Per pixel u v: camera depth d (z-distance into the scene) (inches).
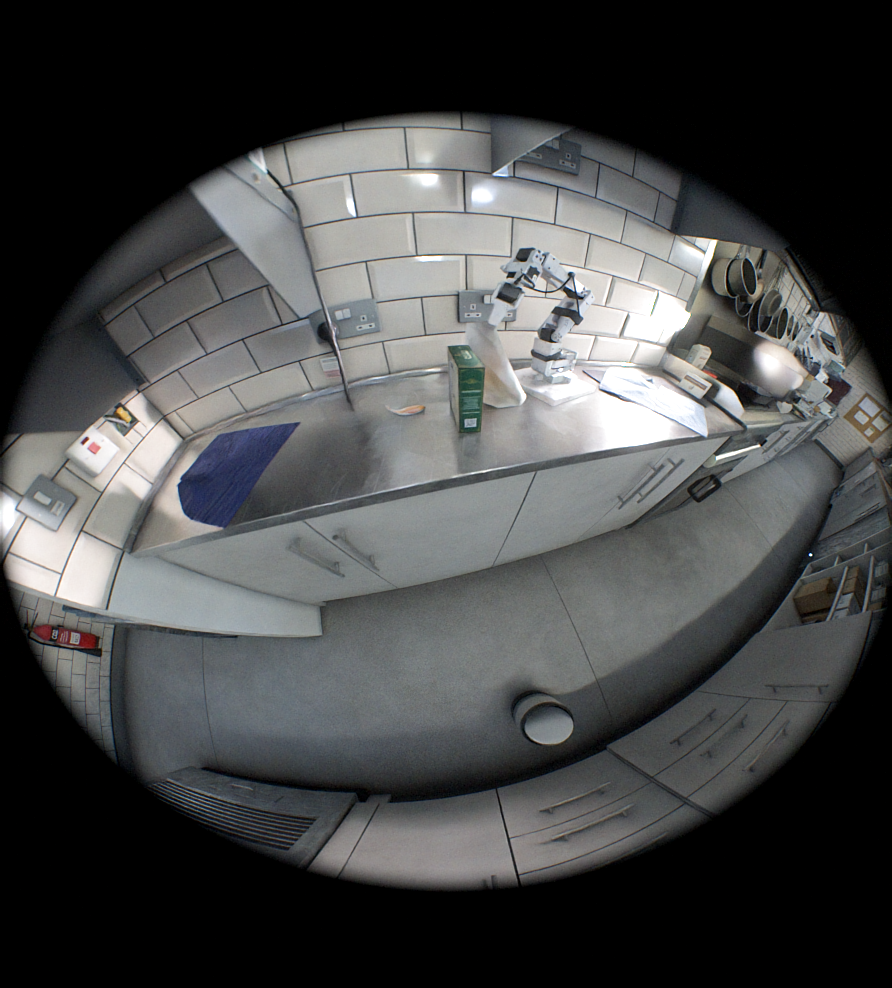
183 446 17.50
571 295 12.13
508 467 13.37
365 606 40.20
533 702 24.04
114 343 6.65
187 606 14.19
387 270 12.21
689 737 12.05
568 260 12.70
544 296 16.21
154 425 13.88
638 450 15.28
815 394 36.90
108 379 7.61
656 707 23.84
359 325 15.68
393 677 32.20
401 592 41.89
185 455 16.86
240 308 10.86
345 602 40.60
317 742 23.31
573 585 41.04
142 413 12.19
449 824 9.91
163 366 11.24
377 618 38.82
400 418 16.73
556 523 27.26
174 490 13.75
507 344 20.69
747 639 25.89
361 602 40.67
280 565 19.31
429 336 18.56
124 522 10.15
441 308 16.22
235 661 31.15
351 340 16.95
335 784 18.00
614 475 19.78
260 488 13.13
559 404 17.61
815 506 44.61
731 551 40.65
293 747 21.88
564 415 16.58
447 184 6.29
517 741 24.23
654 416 17.10
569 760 20.30
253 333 13.20
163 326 8.57
